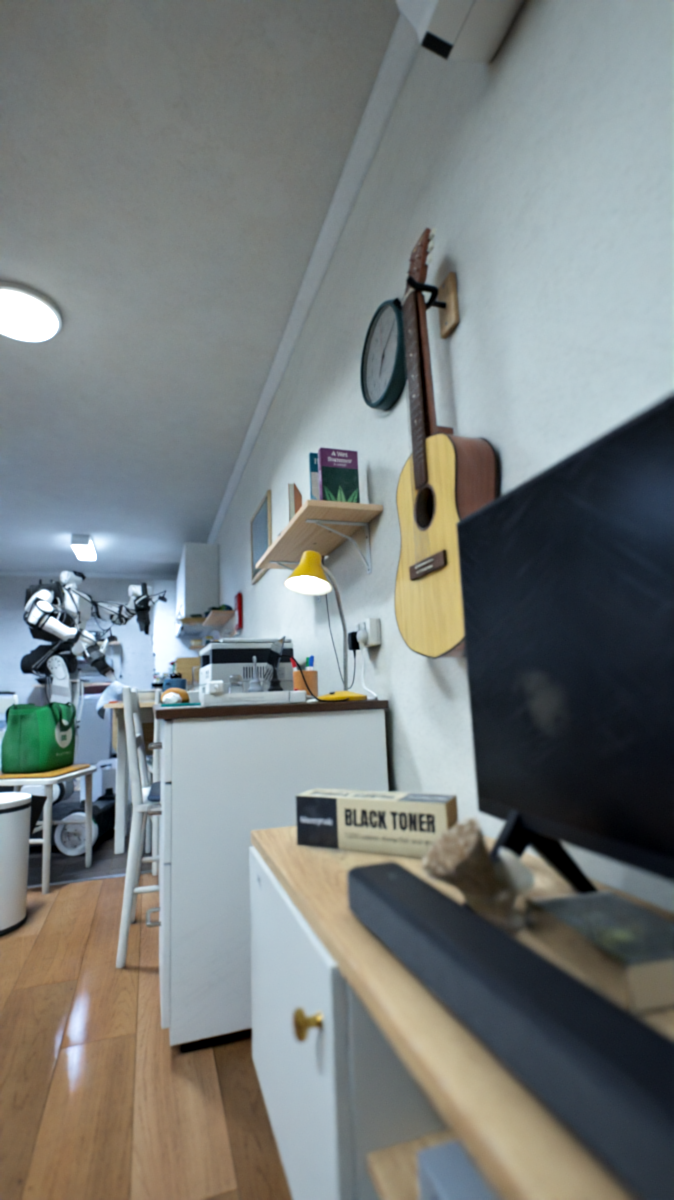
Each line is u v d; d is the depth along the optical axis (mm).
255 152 1658
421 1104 592
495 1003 381
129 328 2425
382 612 1523
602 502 558
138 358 2641
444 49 1006
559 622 618
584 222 823
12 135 1583
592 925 519
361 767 1387
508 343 996
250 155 1667
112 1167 902
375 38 1379
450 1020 440
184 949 1200
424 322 1134
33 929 1860
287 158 1680
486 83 1073
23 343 2500
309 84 1478
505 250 1008
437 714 1225
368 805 915
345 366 1844
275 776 1319
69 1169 901
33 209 1822
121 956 1575
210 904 1231
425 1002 467
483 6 947
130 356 2623
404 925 512
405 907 533
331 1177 574
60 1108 1037
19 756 2321
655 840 495
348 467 1569
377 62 1432
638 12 735
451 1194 463
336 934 603
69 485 4163
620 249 759
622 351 753
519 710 687
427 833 866
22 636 6709
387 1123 579
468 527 807
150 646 7140
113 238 1949
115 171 1702
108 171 1701
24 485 4131
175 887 1215
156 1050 1197
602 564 558
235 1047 1199
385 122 1533
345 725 1392
